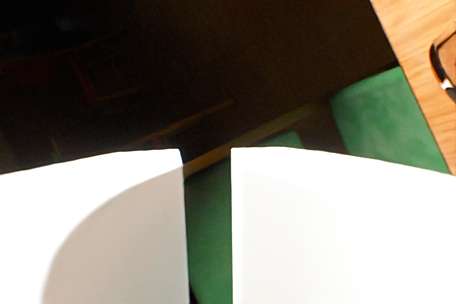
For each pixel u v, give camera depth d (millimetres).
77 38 4079
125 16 2759
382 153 743
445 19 275
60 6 4117
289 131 797
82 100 2830
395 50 317
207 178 730
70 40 4362
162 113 2937
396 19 305
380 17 316
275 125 792
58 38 4823
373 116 725
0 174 4040
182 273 64
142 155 75
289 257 51
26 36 6867
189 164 733
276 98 1718
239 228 65
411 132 672
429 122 318
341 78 1367
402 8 298
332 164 56
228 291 731
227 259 734
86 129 4460
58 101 4389
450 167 319
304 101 1575
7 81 2731
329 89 1436
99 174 53
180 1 2055
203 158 742
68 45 4538
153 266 53
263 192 55
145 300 52
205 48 2040
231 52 1859
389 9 307
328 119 1504
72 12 3834
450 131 306
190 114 2530
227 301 729
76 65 2660
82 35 3875
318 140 1602
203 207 724
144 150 2047
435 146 645
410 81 317
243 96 1929
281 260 53
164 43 2419
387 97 683
